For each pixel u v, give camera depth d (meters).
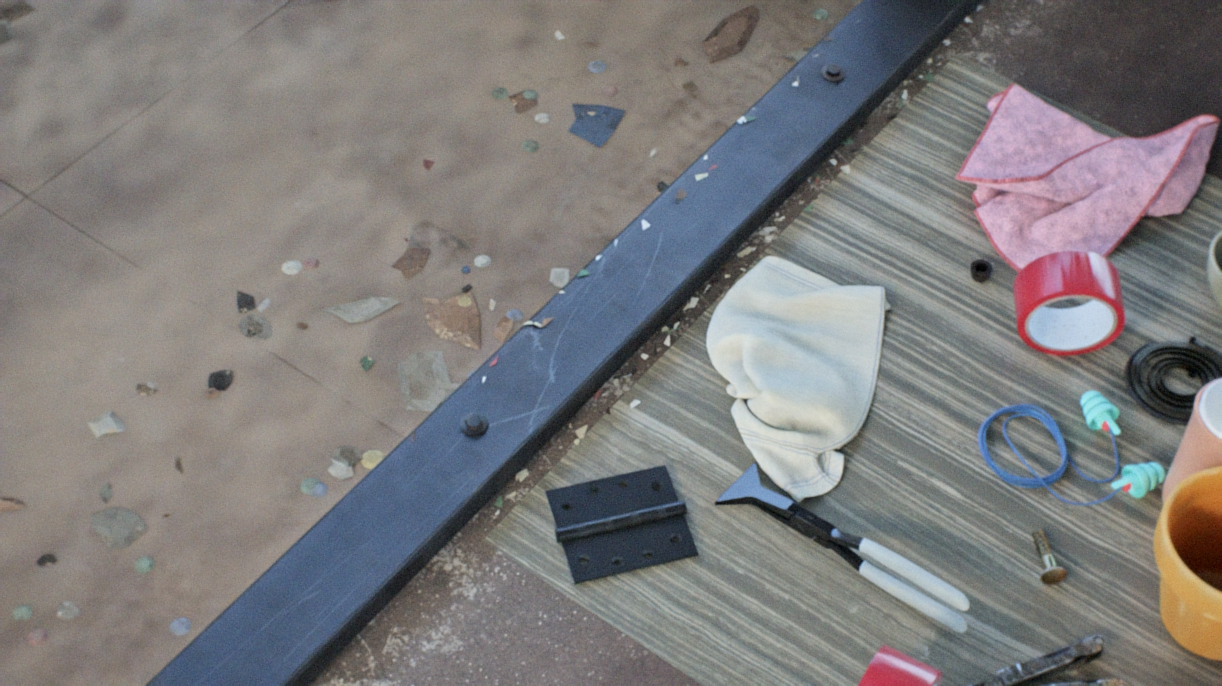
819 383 1.863
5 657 2.650
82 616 2.691
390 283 3.075
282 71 3.367
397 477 1.780
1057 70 2.183
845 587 1.757
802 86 2.110
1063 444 1.847
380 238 3.133
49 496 2.812
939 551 1.783
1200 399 1.730
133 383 2.942
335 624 1.683
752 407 1.840
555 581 1.754
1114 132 2.123
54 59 3.371
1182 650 1.725
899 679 1.589
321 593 1.702
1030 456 1.852
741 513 1.804
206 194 3.185
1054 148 2.090
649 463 1.837
